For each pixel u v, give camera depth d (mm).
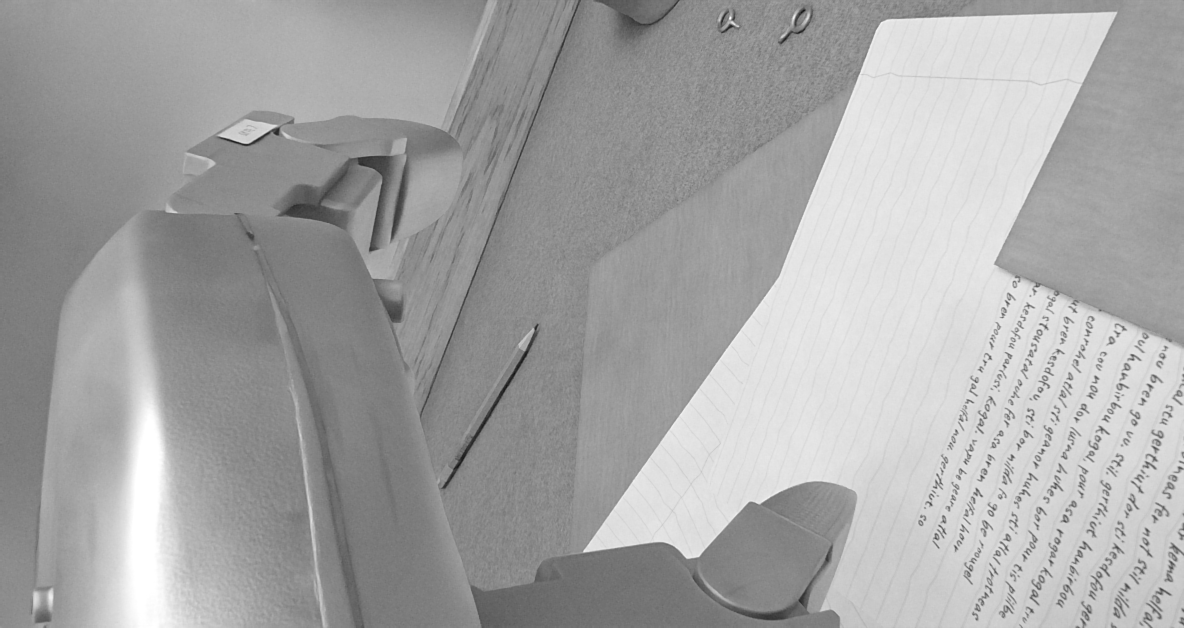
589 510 519
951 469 327
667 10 604
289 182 156
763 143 480
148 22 668
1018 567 296
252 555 92
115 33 663
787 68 480
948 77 378
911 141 386
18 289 687
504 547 601
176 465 95
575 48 719
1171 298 275
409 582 98
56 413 116
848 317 389
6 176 664
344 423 105
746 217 468
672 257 516
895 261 375
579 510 528
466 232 756
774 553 148
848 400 376
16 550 738
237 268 120
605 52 671
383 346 119
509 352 673
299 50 707
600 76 668
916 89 391
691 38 572
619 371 531
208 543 92
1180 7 297
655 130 579
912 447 343
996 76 357
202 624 88
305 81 715
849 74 438
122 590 90
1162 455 268
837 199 413
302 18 702
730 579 139
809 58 467
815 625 135
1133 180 295
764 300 435
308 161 168
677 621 128
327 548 95
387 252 774
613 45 663
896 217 381
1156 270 281
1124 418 280
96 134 676
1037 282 314
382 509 101
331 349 113
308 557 94
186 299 111
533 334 641
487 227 761
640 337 522
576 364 585
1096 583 274
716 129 521
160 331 106
